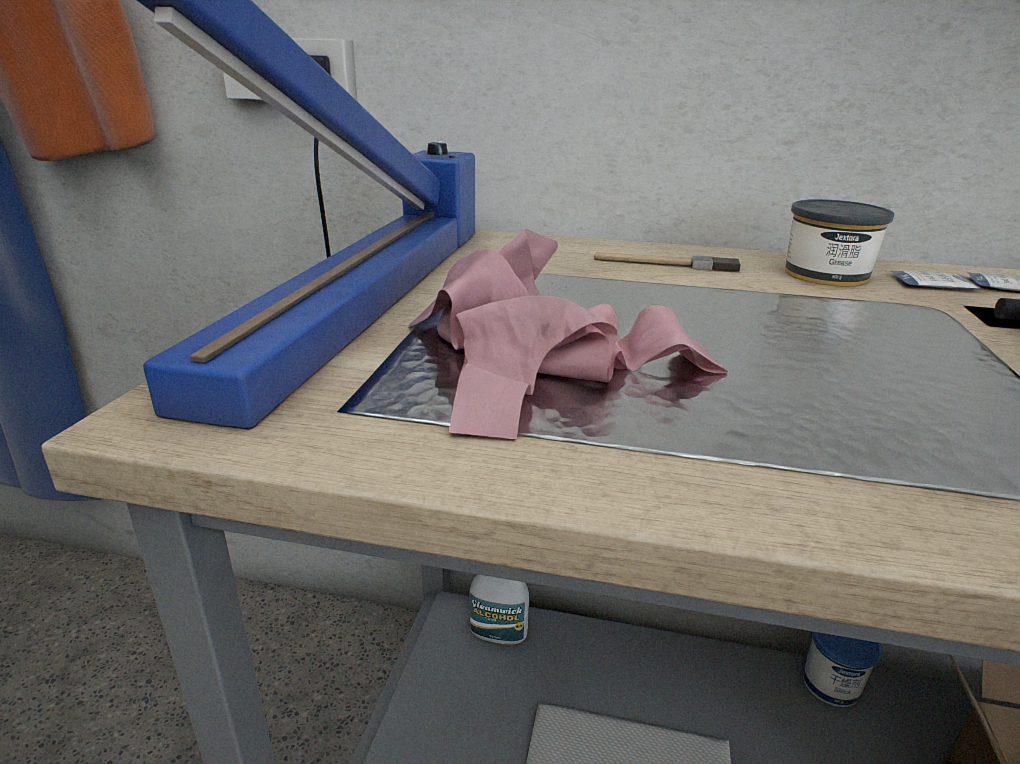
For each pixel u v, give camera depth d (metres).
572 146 0.978
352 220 1.104
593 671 1.126
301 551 1.476
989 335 0.665
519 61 0.943
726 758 0.985
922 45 0.835
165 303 1.260
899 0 0.820
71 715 1.227
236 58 0.452
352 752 1.174
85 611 1.456
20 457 1.433
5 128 1.169
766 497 0.406
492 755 0.986
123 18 0.978
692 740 1.010
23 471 1.451
